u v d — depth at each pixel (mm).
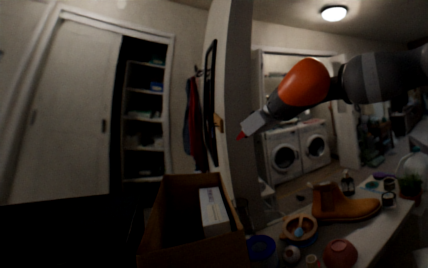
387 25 3216
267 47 2196
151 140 1042
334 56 2873
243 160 439
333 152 2498
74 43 602
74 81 510
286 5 1946
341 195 425
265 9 1980
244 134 381
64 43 524
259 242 208
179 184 239
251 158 461
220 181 321
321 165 2121
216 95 642
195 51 1547
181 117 1142
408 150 2152
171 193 208
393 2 2224
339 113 2455
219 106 568
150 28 1255
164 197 180
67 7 594
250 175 419
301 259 185
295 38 2602
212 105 651
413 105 3501
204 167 737
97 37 805
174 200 200
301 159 2002
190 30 1593
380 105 3311
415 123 3190
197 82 1347
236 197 337
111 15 964
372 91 351
